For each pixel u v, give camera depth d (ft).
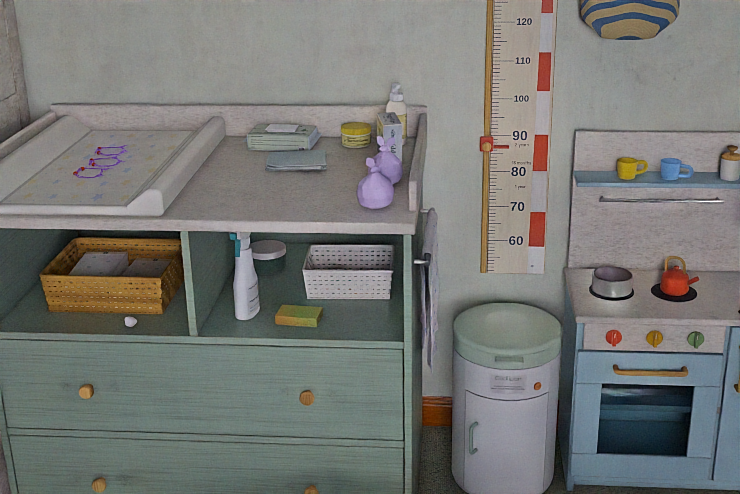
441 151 9.127
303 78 8.992
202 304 7.852
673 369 8.484
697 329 8.341
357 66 8.911
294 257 9.132
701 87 8.721
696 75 8.687
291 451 8.009
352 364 7.678
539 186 9.119
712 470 8.879
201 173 8.109
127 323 7.858
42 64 9.152
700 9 8.487
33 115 9.336
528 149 9.004
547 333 8.590
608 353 8.482
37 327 7.903
